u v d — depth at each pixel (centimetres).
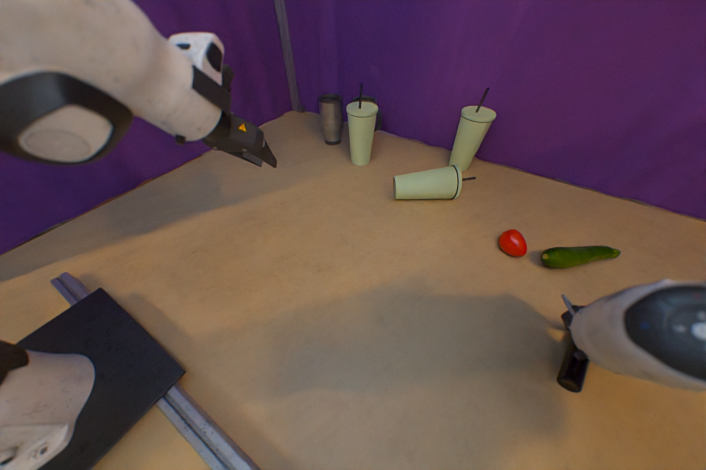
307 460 34.1
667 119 59.2
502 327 46.8
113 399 35.8
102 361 39.2
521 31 62.9
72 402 34.1
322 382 40.5
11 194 56.8
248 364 42.3
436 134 90.9
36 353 33.6
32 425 29.7
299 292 51.7
